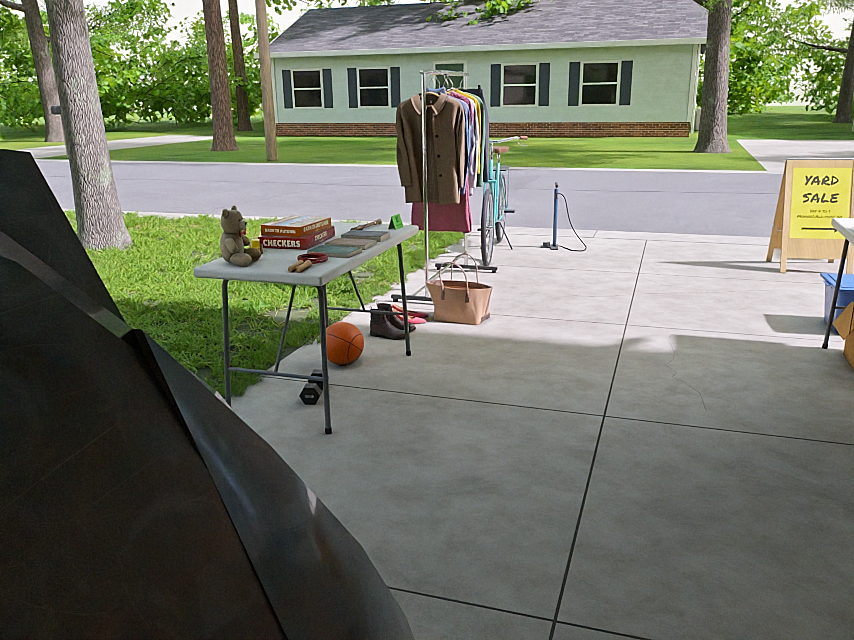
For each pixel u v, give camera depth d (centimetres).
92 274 27.9
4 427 22.6
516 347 434.2
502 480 286.4
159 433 27.8
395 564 236.5
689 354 418.3
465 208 531.4
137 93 3182.1
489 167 629.1
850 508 263.7
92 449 25.0
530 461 300.7
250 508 30.9
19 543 21.7
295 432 329.7
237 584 29.0
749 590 221.6
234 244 312.8
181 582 26.5
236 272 309.7
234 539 29.5
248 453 31.9
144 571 25.2
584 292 549.3
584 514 262.6
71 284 26.7
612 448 310.5
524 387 375.6
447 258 668.2
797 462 296.5
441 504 270.4
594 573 230.5
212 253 695.7
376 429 331.4
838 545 242.6
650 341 440.8
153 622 25.0
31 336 24.6
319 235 361.7
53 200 27.6
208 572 27.8
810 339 440.2
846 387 369.2
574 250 689.1
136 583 24.8
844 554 237.9
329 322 477.2
